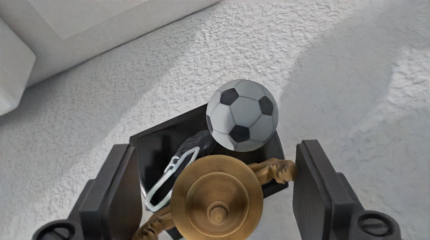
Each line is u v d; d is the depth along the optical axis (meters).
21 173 0.398
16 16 0.433
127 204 0.118
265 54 0.369
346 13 0.362
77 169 0.367
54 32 0.457
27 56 0.453
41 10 0.433
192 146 0.189
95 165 0.360
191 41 0.435
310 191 0.116
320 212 0.105
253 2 0.437
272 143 0.208
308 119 0.298
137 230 0.130
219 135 0.177
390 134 0.263
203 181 0.125
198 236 0.127
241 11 0.435
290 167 0.123
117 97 0.419
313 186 0.112
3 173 0.412
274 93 0.331
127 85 0.427
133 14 0.456
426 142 0.249
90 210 0.094
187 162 0.184
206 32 0.435
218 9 0.457
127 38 0.478
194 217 0.124
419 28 0.315
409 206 0.228
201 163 0.129
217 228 0.122
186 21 0.467
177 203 0.127
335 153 0.270
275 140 0.208
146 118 0.376
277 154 0.208
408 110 0.270
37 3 0.426
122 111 0.399
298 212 0.134
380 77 0.298
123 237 0.112
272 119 0.177
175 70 0.410
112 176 0.109
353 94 0.297
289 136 0.295
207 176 0.126
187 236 0.128
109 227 0.098
